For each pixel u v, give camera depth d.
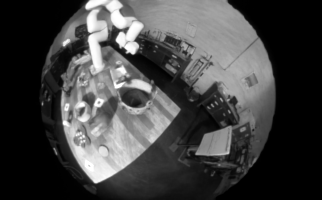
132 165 0.613
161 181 0.499
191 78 2.224
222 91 1.153
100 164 0.117
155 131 0.321
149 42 1.704
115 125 0.270
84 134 0.161
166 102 0.452
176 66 1.863
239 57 0.568
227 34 0.446
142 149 0.248
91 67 0.382
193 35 1.198
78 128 0.158
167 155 0.867
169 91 1.759
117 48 2.448
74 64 0.314
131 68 0.542
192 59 1.745
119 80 0.331
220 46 0.866
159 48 1.640
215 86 1.429
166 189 0.356
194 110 1.674
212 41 0.947
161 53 1.699
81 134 0.150
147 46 1.841
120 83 0.356
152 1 0.552
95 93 0.310
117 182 0.280
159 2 0.562
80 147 0.108
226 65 1.070
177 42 1.629
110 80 0.402
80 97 0.245
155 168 0.671
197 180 0.476
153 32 1.902
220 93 1.138
